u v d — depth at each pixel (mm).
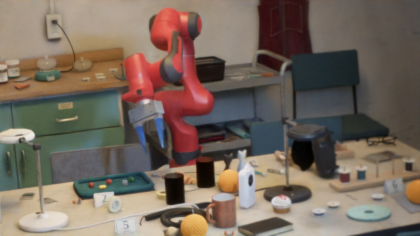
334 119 4598
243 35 6020
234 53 6032
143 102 4015
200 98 4478
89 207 3914
